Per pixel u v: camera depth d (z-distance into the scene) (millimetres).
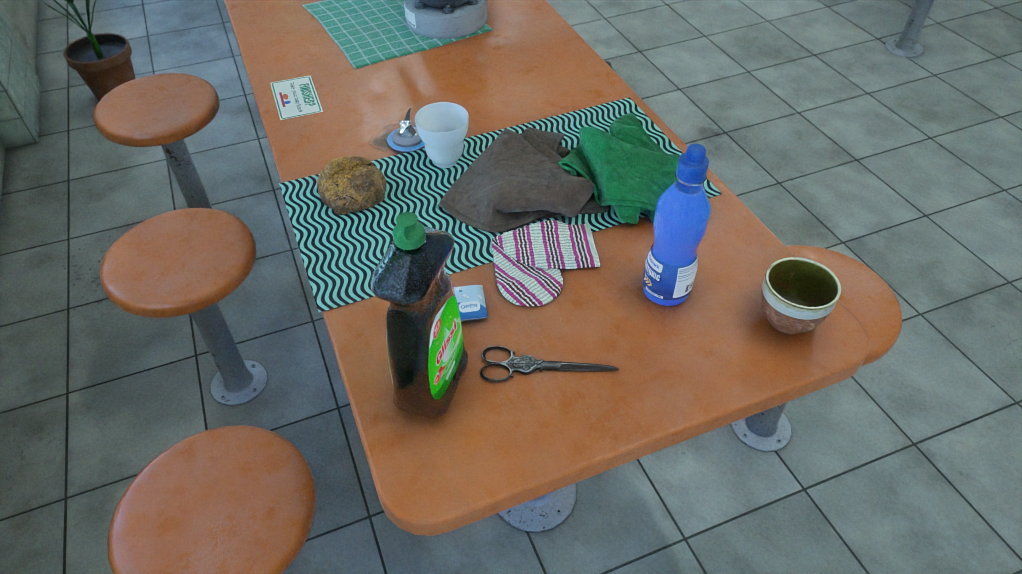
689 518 1560
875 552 1508
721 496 1594
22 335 1936
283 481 1139
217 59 2897
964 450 1666
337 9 1565
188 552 1066
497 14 1545
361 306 981
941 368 1822
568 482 824
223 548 1069
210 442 1189
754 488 1606
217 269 1461
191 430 1727
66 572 1504
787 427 1705
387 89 1350
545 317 963
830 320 954
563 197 1065
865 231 2166
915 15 2761
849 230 2170
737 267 1022
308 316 1967
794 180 2334
